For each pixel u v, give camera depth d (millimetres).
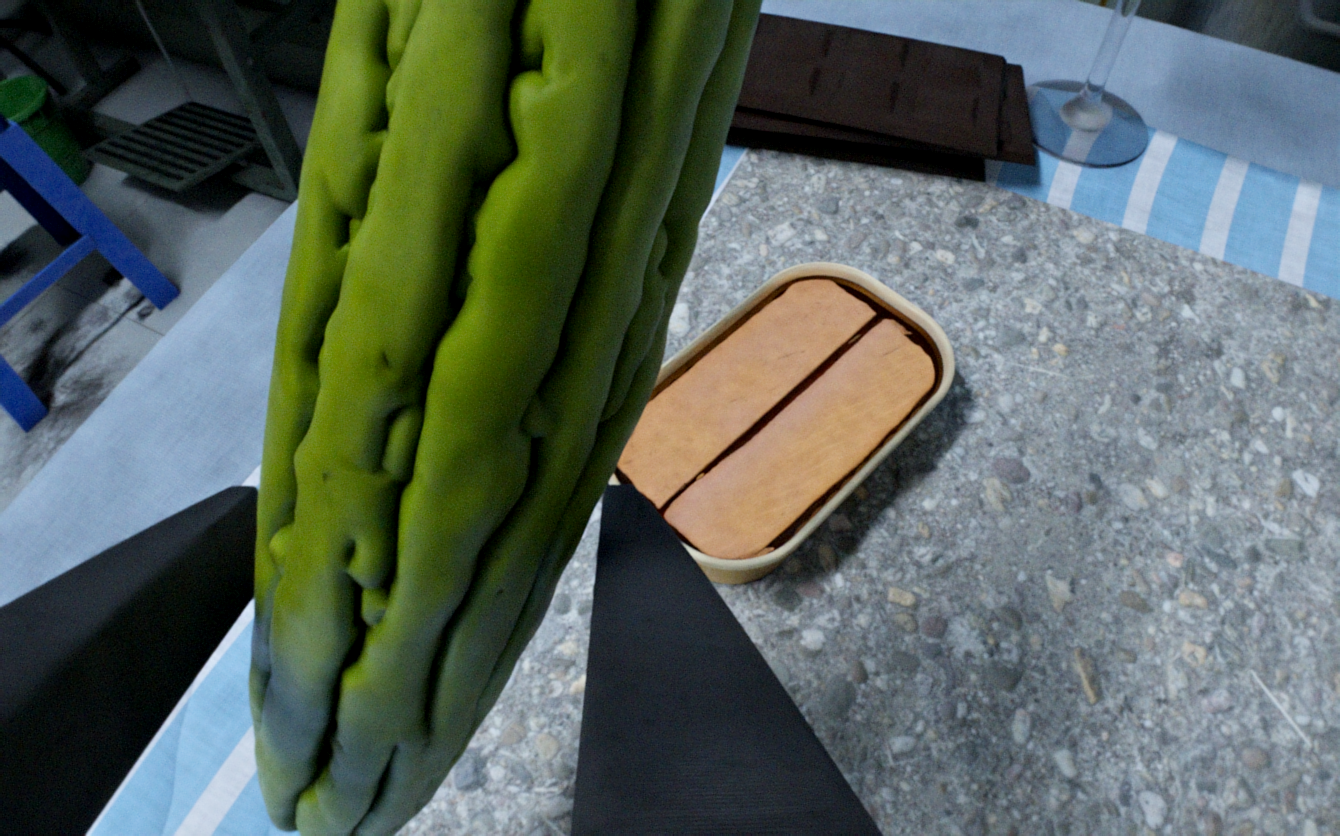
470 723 103
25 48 2031
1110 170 320
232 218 1595
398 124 58
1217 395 258
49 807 66
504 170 61
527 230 61
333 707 97
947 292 286
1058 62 364
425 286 63
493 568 81
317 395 75
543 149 58
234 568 102
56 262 1267
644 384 80
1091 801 194
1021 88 321
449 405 67
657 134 62
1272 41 539
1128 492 240
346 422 70
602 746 60
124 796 203
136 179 1684
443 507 74
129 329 1445
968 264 293
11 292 1517
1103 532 234
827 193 316
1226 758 197
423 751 103
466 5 54
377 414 69
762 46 327
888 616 223
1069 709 207
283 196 1551
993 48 371
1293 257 291
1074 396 260
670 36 58
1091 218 304
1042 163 323
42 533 249
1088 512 237
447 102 57
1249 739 199
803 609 226
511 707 214
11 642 71
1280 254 292
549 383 71
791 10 392
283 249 315
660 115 61
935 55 315
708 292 290
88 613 76
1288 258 291
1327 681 206
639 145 62
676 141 63
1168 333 273
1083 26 380
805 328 254
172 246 1560
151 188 1664
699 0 58
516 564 82
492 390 67
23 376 1396
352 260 64
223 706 216
